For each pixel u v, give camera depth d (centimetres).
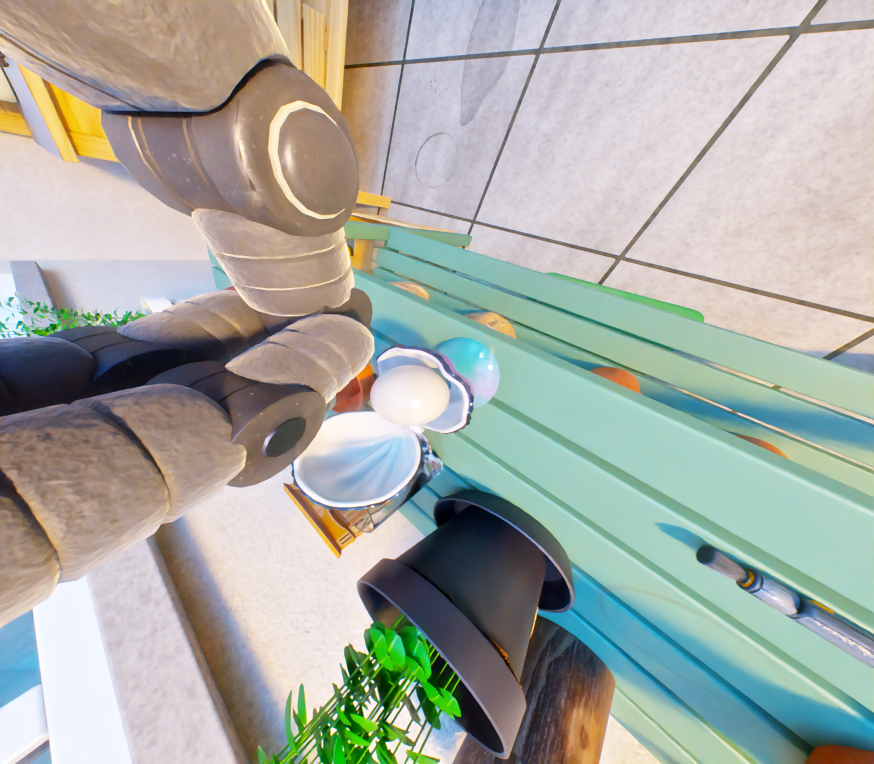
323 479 18.9
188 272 105.2
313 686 25.8
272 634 28.2
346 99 103.1
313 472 19.2
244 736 22.9
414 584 17.9
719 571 14.3
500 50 69.3
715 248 59.1
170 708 21.6
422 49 80.4
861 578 12.1
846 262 49.8
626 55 56.8
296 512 38.7
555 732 20.4
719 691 18.5
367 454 22.1
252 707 24.2
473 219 89.9
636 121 59.4
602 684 23.4
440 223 97.9
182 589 29.8
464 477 27.2
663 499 16.8
